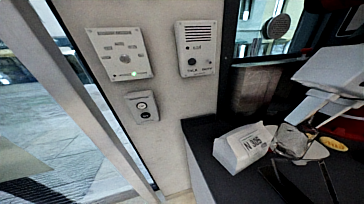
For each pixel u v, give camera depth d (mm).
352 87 99
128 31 238
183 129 456
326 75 109
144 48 262
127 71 278
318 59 119
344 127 356
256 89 365
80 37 248
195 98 414
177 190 793
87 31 222
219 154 296
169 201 809
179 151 559
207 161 307
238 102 379
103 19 242
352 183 231
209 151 339
